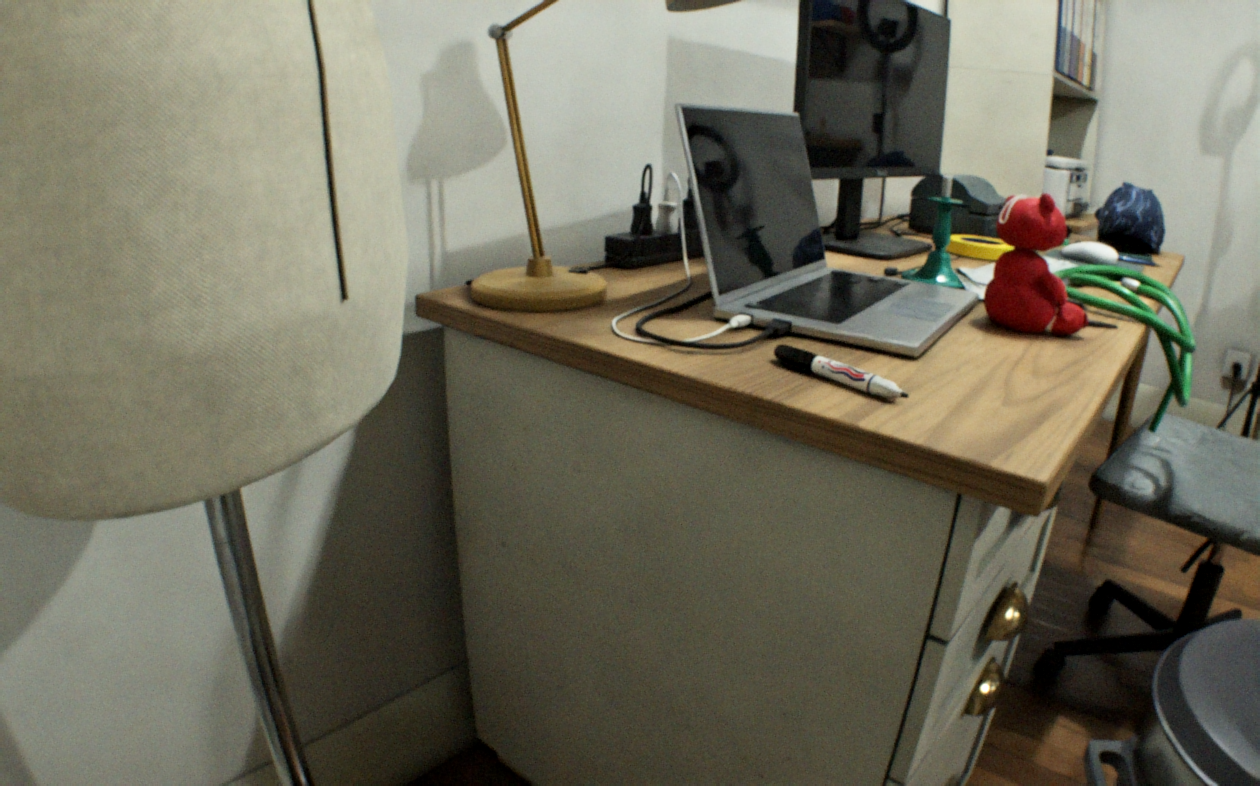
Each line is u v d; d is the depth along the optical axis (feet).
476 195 3.117
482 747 3.760
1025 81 5.962
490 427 2.889
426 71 2.783
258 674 1.517
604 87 3.507
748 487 2.150
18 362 0.728
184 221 0.813
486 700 3.452
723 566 2.277
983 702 2.416
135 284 0.781
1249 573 5.235
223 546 1.410
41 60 0.678
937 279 3.401
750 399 1.999
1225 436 4.132
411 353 3.059
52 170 0.704
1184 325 3.267
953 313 2.736
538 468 2.752
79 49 0.698
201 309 0.844
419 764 3.503
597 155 3.584
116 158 0.742
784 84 4.633
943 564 1.819
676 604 2.447
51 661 2.104
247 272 0.894
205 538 2.516
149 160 0.770
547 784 3.295
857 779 2.113
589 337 2.432
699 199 2.609
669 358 2.256
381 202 1.192
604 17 3.392
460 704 3.640
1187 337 3.185
